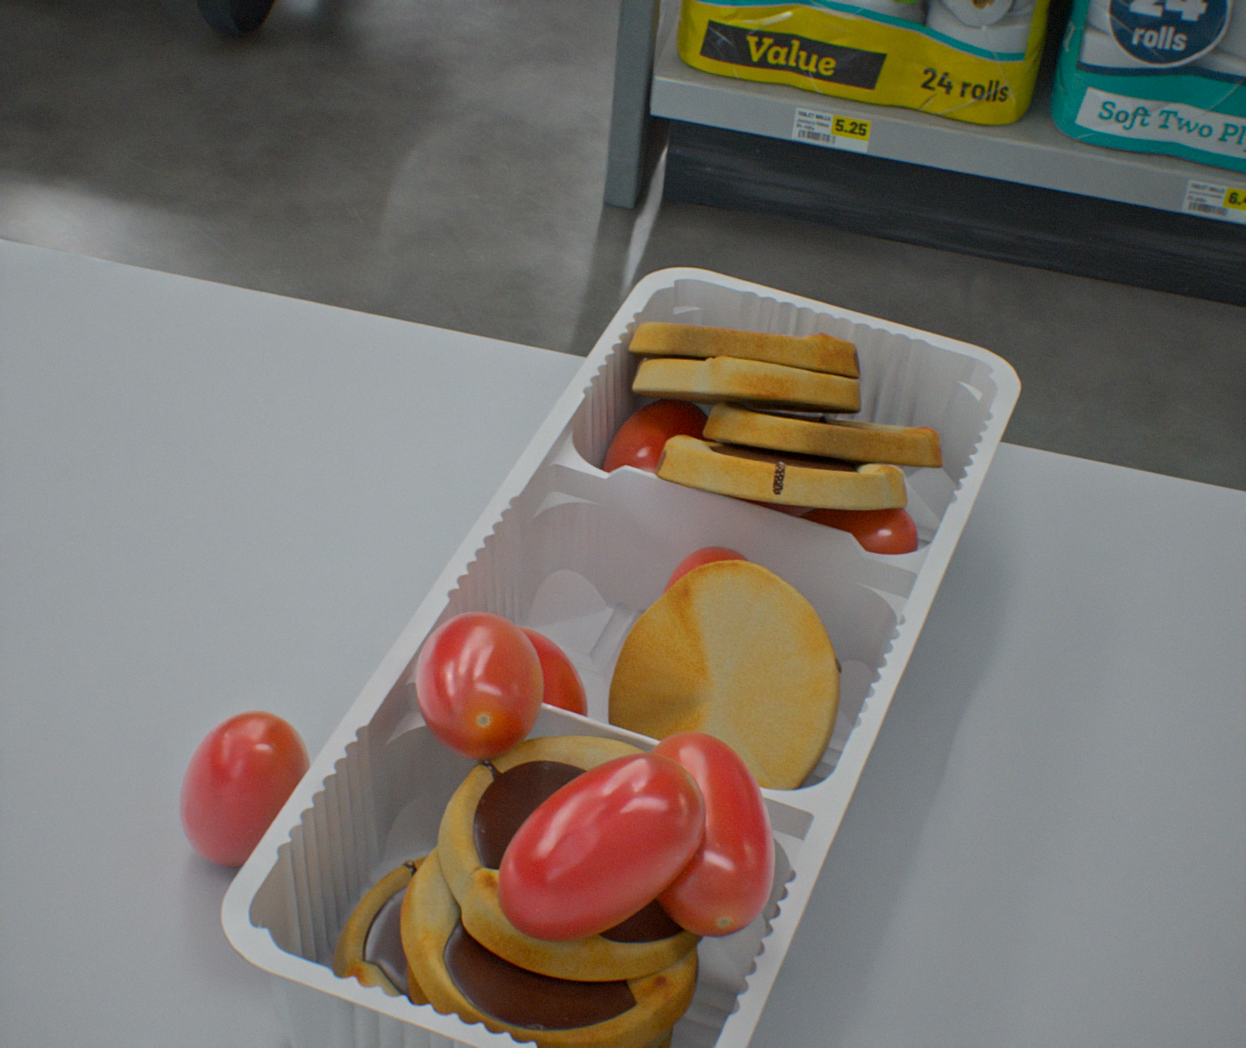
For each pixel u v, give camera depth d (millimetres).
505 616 587
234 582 610
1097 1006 528
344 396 673
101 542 617
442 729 492
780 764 541
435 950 473
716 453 570
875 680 544
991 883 553
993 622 623
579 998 473
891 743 586
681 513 591
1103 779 582
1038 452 680
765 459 585
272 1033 504
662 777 453
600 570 606
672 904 466
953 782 577
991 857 560
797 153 2290
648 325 619
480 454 658
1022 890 553
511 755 501
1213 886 559
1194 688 610
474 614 510
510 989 471
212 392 669
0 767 555
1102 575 641
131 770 558
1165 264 2277
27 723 566
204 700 577
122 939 520
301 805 496
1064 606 630
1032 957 537
